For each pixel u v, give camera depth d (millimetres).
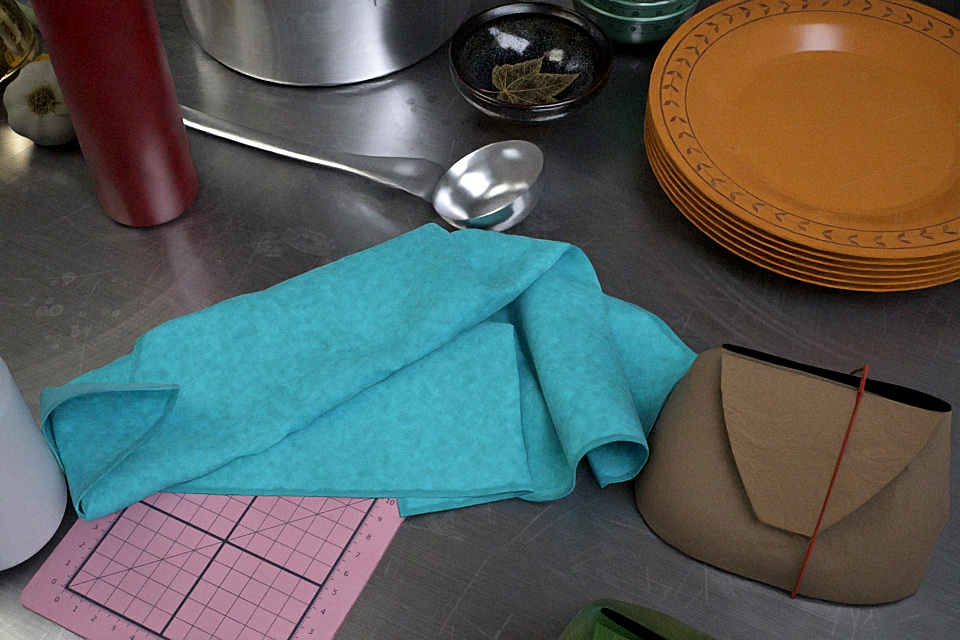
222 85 728
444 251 601
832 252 590
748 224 601
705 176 617
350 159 674
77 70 567
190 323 592
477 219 618
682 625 452
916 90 684
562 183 676
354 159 673
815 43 703
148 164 619
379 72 723
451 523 542
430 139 699
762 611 515
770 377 486
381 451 560
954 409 581
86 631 506
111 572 523
